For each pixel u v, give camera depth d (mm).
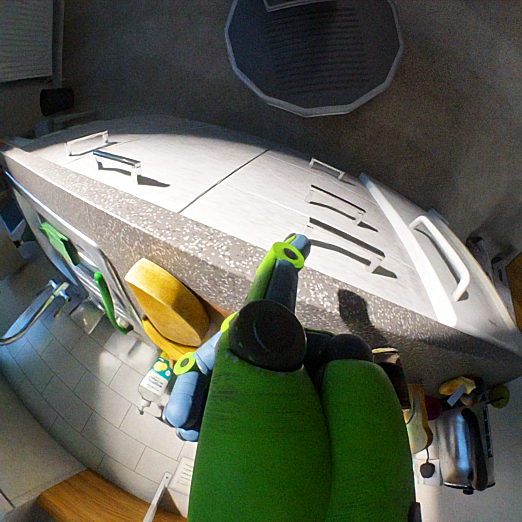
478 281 325
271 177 359
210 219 206
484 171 482
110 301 284
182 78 719
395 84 486
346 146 745
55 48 480
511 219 491
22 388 215
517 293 486
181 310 145
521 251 517
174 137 436
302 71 433
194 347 279
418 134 575
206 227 155
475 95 312
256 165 394
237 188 283
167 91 778
